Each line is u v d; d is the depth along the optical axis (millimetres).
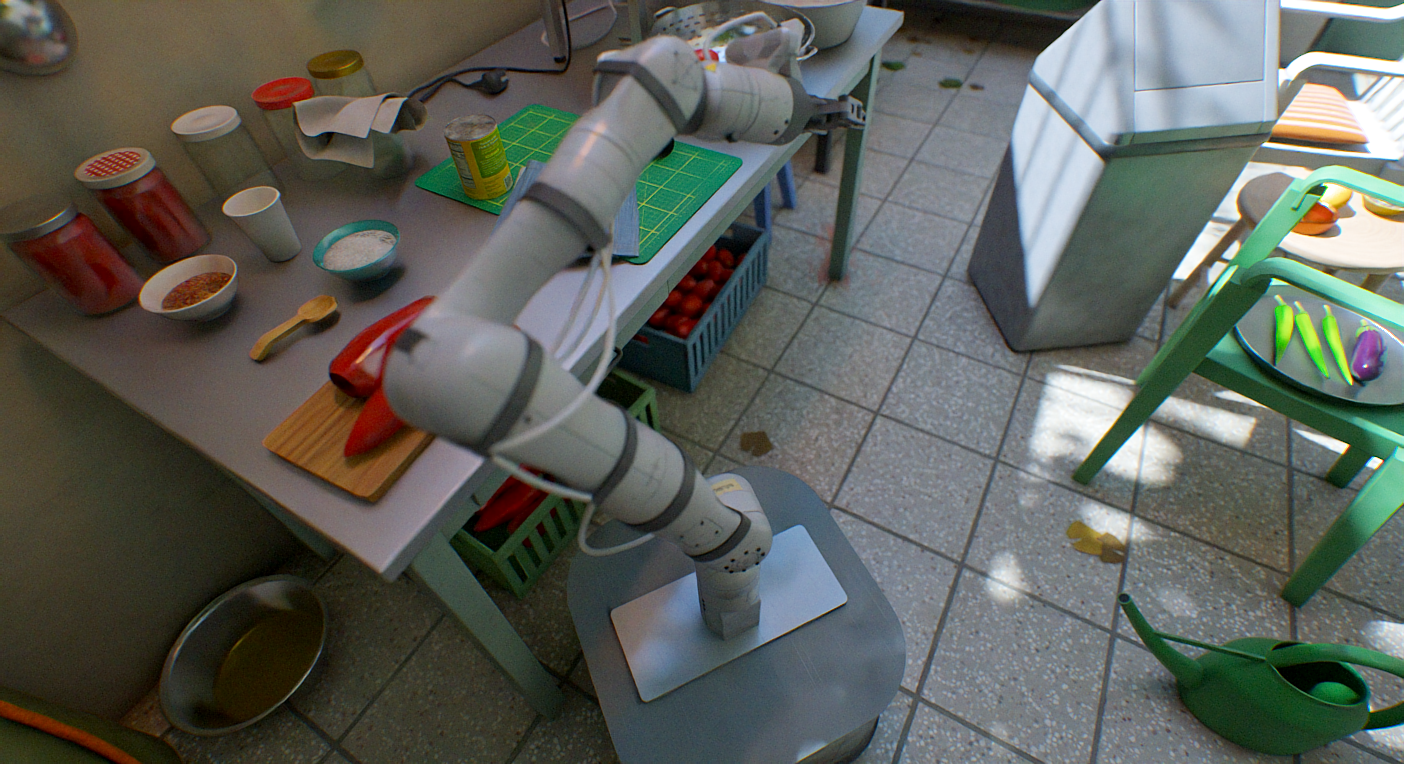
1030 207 1586
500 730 1181
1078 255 1498
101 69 867
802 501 1144
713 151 1057
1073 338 1723
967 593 1323
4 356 885
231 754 1169
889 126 2589
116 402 1021
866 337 1816
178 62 936
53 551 1019
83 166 835
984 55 3001
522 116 1161
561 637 1292
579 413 501
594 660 974
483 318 505
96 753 924
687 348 1569
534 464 485
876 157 2438
